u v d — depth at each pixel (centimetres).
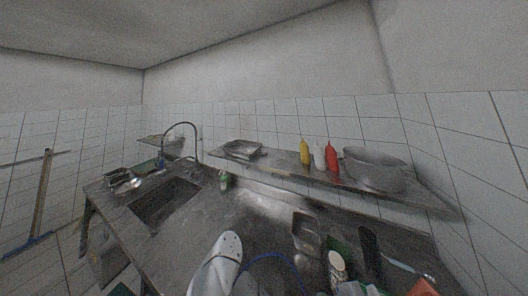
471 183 39.1
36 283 94.8
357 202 70.8
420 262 53.8
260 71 110.5
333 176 59.5
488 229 36.7
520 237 30.7
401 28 56.5
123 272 98.5
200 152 136.4
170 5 82.3
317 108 85.6
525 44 25.8
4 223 114.1
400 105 64.9
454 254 48.4
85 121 162.7
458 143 41.0
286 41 101.6
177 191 122.6
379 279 49.2
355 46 78.9
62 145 145.6
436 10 41.2
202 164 131.5
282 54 102.1
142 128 209.5
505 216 32.8
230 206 87.1
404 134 64.8
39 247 119.5
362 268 52.9
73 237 127.1
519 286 32.2
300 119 90.2
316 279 50.4
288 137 92.9
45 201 132.2
